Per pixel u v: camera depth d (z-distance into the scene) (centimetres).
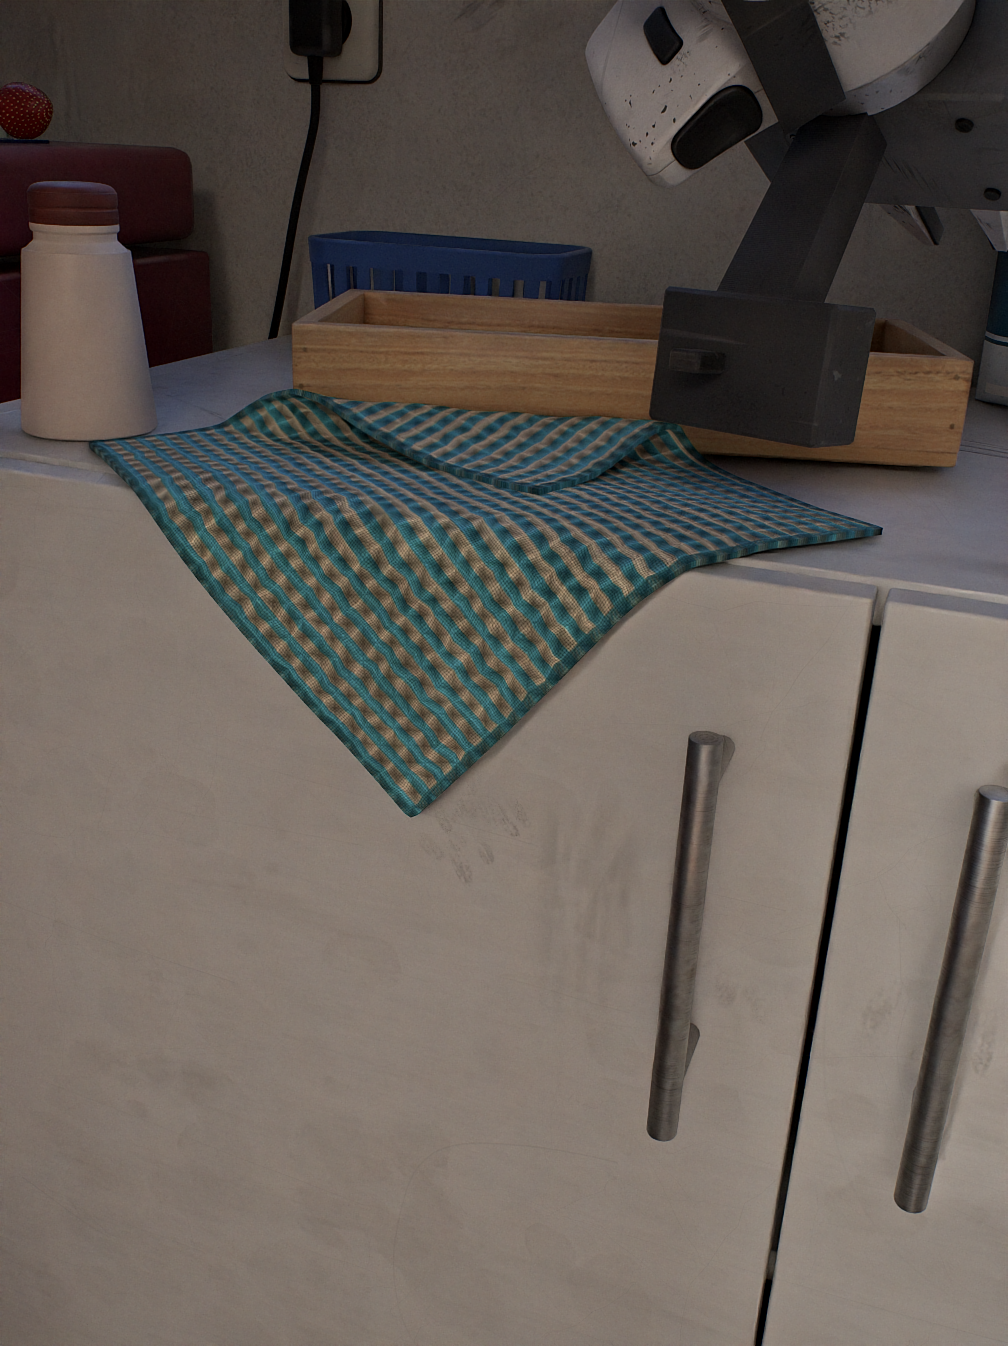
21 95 84.4
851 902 47.7
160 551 53.1
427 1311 63.4
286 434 59.5
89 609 55.4
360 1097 59.9
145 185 85.9
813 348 41.7
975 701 43.5
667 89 42.0
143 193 85.9
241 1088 62.5
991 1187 49.9
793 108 41.3
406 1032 57.5
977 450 65.7
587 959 52.7
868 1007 49.0
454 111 89.8
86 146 81.4
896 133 45.6
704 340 44.1
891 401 58.2
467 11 87.1
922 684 44.0
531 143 88.7
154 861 59.2
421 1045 57.5
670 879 50.1
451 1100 58.0
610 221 88.7
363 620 49.3
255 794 55.8
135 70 96.9
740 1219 54.7
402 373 58.9
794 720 46.0
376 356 58.7
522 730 50.0
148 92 97.2
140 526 53.0
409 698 49.4
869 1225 52.5
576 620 46.0
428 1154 59.7
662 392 45.5
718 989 51.0
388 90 90.9
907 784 45.4
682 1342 58.2
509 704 47.8
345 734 50.8
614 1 83.8
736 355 43.5
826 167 43.6
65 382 57.6
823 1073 50.7
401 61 89.8
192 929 59.9
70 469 54.8
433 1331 63.7
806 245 42.8
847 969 48.7
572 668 48.4
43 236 56.4
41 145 77.8
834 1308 54.6
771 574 45.6
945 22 40.1
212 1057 62.4
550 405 59.1
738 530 48.0
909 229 55.9
